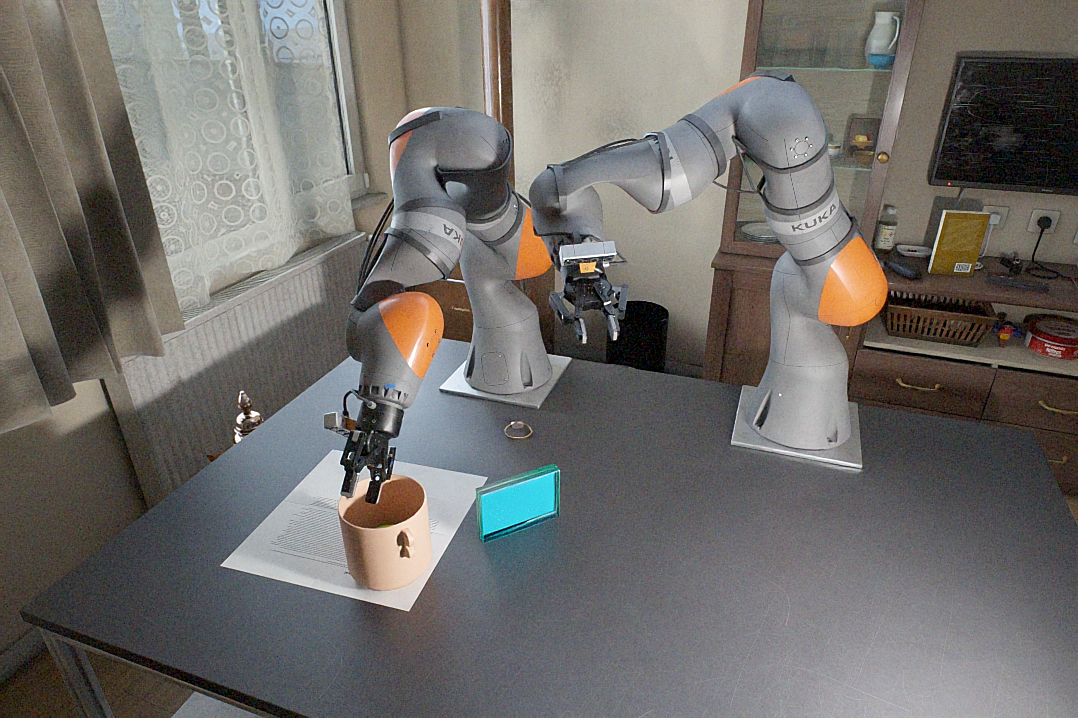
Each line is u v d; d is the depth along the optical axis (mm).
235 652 1105
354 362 1979
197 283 2300
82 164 1591
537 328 1807
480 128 1273
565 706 1015
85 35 1567
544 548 1306
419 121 1291
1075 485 2538
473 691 1038
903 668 1066
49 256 1556
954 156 2463
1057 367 2380
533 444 1609
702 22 2664
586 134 3018
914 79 2492
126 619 1166
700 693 1032
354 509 1247
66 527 2006
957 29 2385
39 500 1917
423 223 1220
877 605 1176
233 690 1045
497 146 1290
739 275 2613
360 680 1057
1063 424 2417
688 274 3123
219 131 2171
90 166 1591
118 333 1776
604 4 2765
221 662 1088
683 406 1750
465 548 1308
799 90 1161
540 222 1256
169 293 1892
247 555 1296
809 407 1541
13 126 1422
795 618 1154
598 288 1162
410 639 1124
